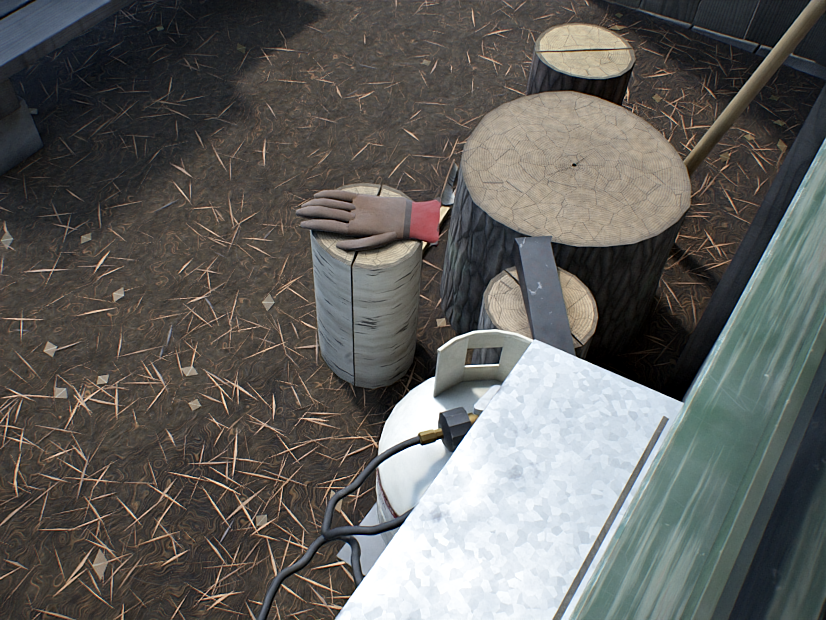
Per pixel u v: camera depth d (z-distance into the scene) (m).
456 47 2.296
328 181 1.946
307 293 1.734
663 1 2.369
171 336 1.654
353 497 1.453
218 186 1.923
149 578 1.352
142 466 1.476
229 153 1.994
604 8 2.443
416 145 2.036
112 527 1.404
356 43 2.291
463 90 2.178
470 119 2.105
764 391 0.692
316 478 1.473
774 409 0.673
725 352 0.715
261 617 0.938
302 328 1.677
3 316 1.670
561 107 1.582
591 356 1.611
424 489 1.099
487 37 2.331
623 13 2.430
